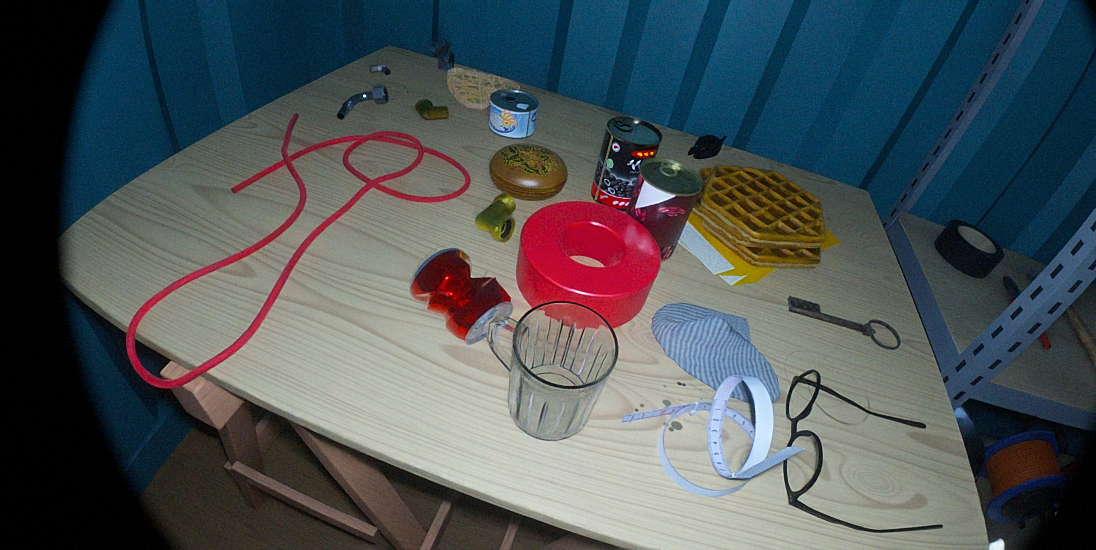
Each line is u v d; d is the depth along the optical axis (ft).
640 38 2.996
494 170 1.962
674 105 3.203
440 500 3.135
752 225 1.972
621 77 3.123
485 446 1.181
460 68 2.795
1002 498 3.061
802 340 1.722
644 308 1.681
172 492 2.642
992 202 2.911
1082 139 2.602
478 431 1.208
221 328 1.247
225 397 1.271
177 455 2.846
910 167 3.047
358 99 2.345
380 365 1.290
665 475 1.220
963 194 2.936
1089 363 2.188
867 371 1.664
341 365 1.260
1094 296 2.805
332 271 1.506
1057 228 2.875
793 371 1.595
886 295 2.054
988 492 3.608
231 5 2.450
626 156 1.926
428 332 1.411
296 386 1.180
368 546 2.793
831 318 1.805
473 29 3.100
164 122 2.279
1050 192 2.864
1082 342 2.300
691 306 1.717
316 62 3.381
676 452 1.278
